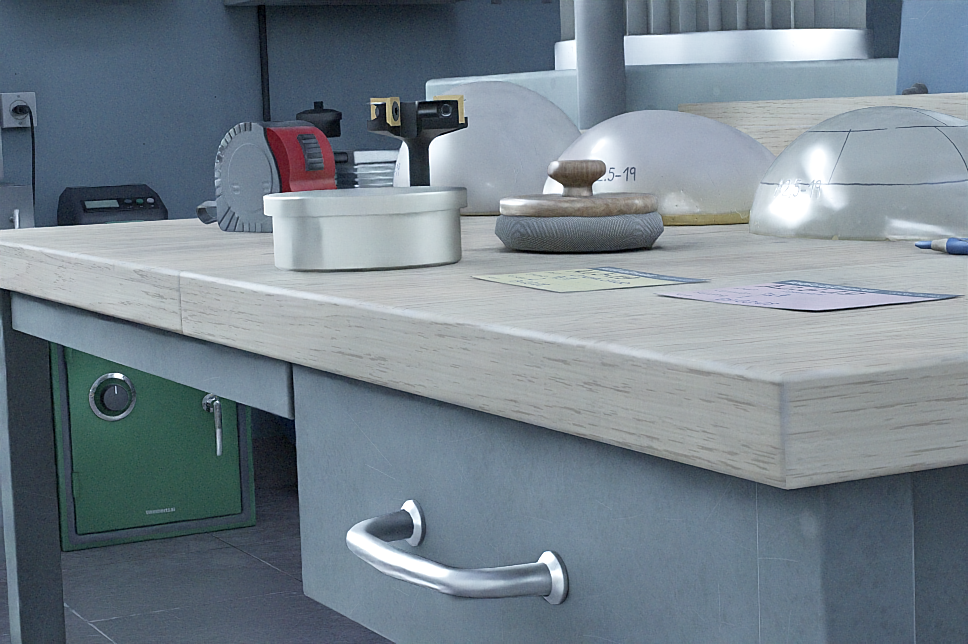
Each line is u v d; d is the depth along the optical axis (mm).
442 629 869
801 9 2127
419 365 797
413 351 801
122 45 4402
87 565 3893
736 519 656
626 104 1961
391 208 1003
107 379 4033
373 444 920
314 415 983
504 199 1114
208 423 4140
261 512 4354
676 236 1191
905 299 766
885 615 614
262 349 956
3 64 4285
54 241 1378
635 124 1351
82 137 4377
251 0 4345
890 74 2106
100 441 4036
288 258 1027
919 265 924
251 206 1395
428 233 1019
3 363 1528
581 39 1879
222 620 3425
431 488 867
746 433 593
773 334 672
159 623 3421
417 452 877
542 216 1080
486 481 819
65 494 4009
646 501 706
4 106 4258
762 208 1176
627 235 1066
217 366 1107
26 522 1544
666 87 1979
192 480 4133
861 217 1098
